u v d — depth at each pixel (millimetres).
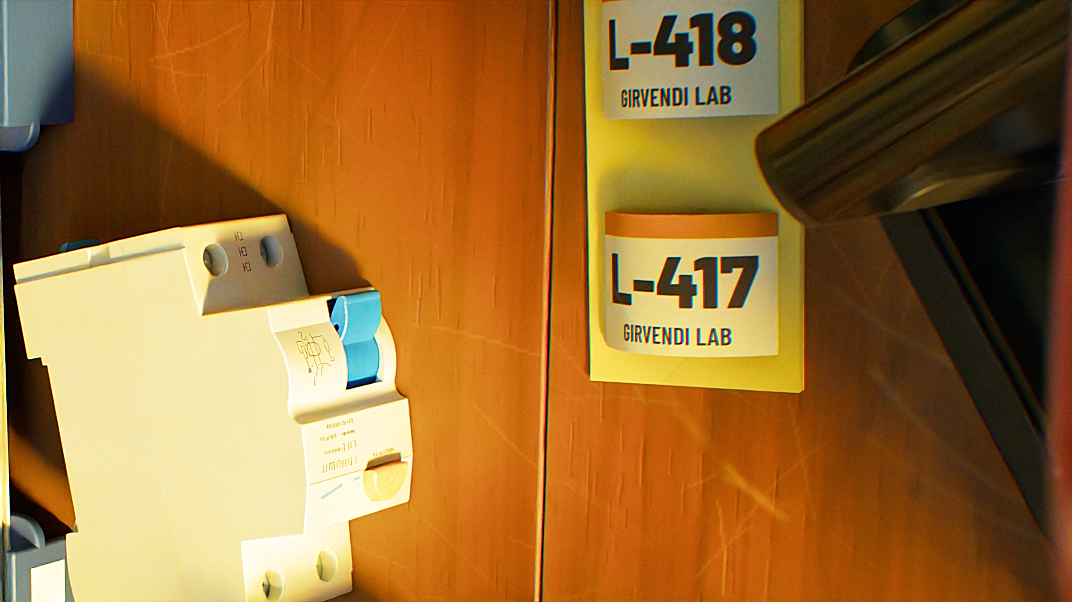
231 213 434
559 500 393
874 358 345
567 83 375
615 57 362
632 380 376
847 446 351
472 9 386
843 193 229
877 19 334
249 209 430
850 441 351
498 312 394
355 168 410
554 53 377
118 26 446
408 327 409
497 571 405
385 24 400
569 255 382
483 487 404
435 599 416
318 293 422
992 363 304
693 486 373
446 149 395
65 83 455
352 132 409
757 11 344
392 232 407
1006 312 305
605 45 366
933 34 218
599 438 384
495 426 399
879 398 346
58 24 450
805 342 353
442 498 411
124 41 445
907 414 343
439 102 394
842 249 346
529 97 381
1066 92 222
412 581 419
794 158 229
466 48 388
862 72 225
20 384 486
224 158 433
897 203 238
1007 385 303
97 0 448
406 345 410
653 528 380
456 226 397
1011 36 211
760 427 362
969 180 244
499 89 385
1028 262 308
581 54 372
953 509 341
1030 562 333
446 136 395
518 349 393
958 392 336
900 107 220
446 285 401
